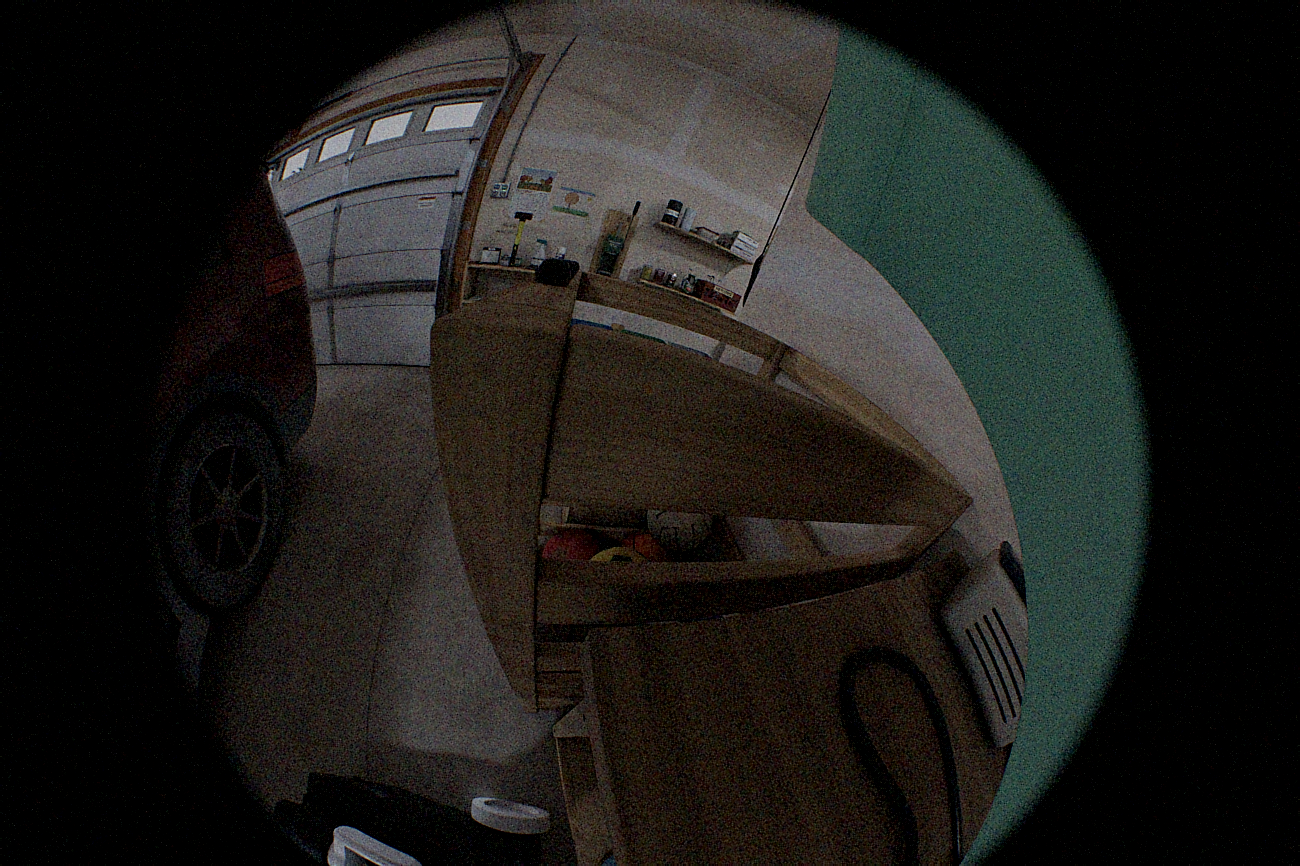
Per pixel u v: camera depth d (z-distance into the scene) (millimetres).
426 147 665
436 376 63
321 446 988
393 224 1020
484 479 90
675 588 178
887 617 168
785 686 112
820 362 571
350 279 1140
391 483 1064
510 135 878
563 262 148
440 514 1070
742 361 865
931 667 135
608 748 77
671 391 87
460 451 81
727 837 53
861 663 123
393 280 1333
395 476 1101
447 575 899
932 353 313
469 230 1333
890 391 406
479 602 146
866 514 172
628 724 86
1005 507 201
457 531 104
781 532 633
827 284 524
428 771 400
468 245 1413
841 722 99
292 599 488
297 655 383
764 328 762
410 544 914
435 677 629
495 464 87
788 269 646
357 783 202
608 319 2127
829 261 504
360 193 669
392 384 1608
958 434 282
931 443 331
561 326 73
